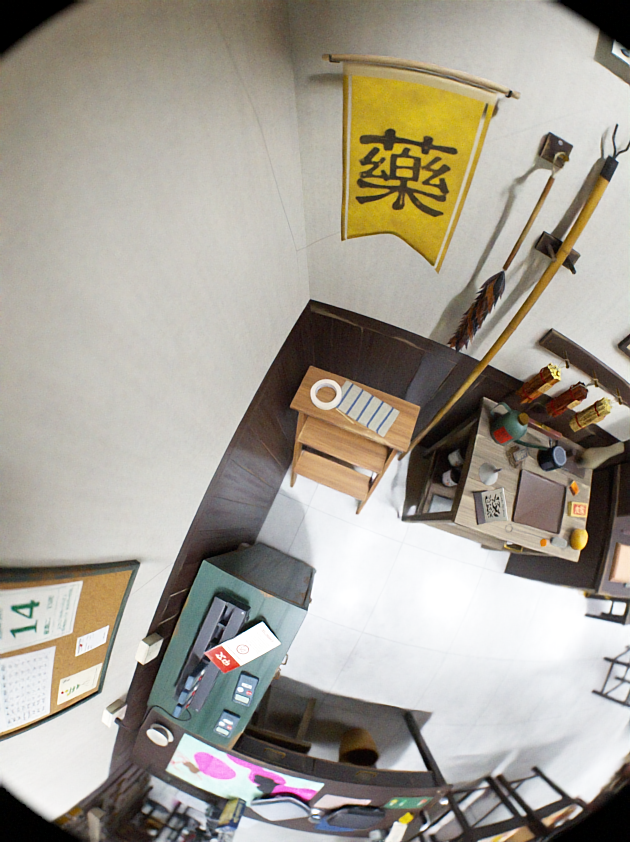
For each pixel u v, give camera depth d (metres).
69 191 0.137
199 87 0.164
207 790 0.392
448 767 0.804
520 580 1.368
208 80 0.163
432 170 0.366
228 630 0.637
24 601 0.185
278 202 0.487
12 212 0.094
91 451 0.310
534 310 0.553
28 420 0.200
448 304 0.696
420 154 0.343
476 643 1.247
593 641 1.045
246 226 0.439
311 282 0.851
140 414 0.392
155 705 0.544
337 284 0.816
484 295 0.538
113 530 0.390
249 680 0.599
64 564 0.279
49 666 0.201
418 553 1.497
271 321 0.724
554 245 0.365
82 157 0.124
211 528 0.842
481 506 0.820
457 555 1.474
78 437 0.282
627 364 0.465
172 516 0.583
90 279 0.220
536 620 1.240
